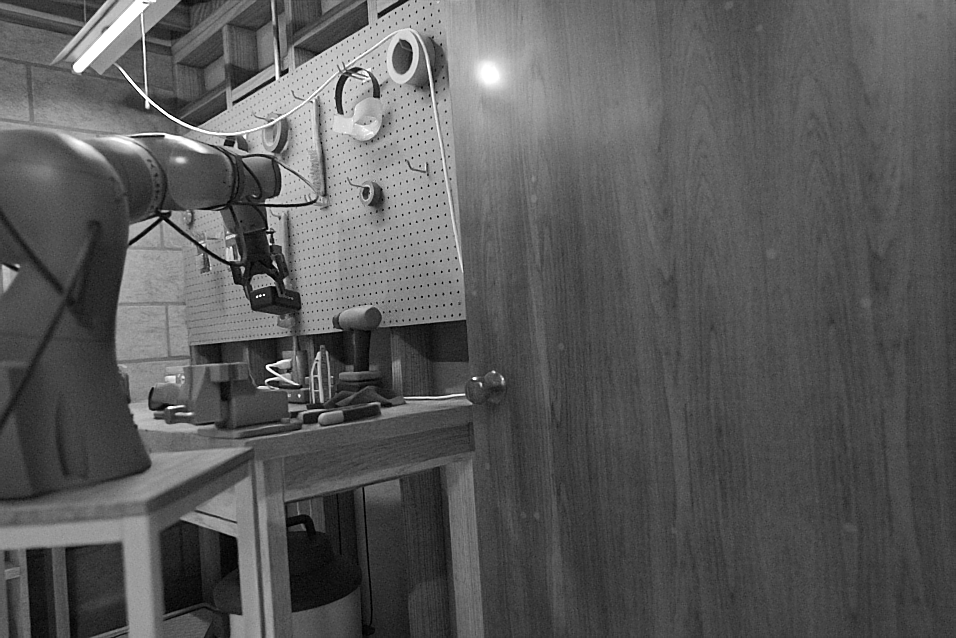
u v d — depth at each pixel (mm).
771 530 1095
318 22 2065
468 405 1538
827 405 1040
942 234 945
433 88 1616
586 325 1289
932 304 954
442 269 1676
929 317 957
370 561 2167
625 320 1240
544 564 1363
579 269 1294
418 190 1726
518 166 1372
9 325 857
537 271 1352
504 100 1388
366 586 2186
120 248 940
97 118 2591
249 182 1604
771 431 1091
